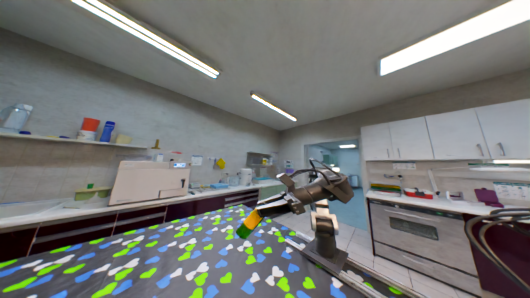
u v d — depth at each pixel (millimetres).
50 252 424
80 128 1120
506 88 1218
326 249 409
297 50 1041
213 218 722
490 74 1245
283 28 877
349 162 6155
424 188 1471
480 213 911
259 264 396
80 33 948
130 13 809
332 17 805
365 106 1957
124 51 1093
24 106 915
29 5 784
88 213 802
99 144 1129
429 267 1019
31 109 947
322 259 400
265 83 1470
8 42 932
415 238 1117
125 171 927
